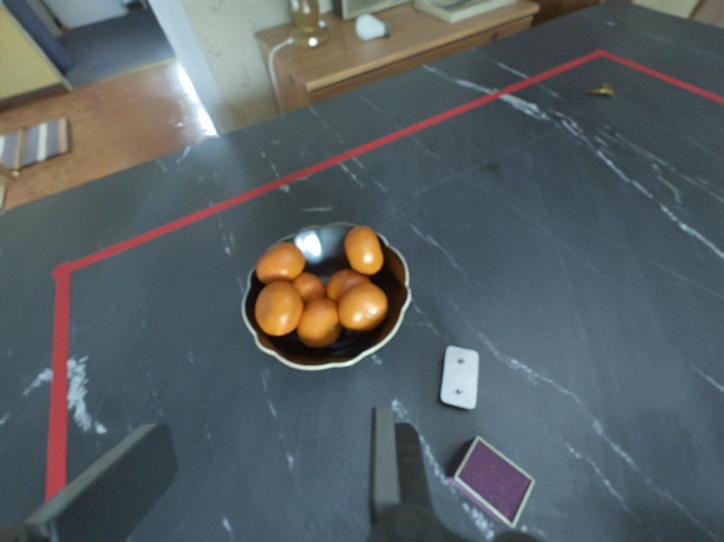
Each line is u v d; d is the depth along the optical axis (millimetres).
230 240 464
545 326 356
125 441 93
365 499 278
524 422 303
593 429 296
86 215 518
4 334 400
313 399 329
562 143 538
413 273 409
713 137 520
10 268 463
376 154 556
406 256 425
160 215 505
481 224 448
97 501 77
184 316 396
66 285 437
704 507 259
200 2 882
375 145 571
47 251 477
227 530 272
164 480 99
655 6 1271
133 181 561
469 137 566
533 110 600
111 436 322
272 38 939
